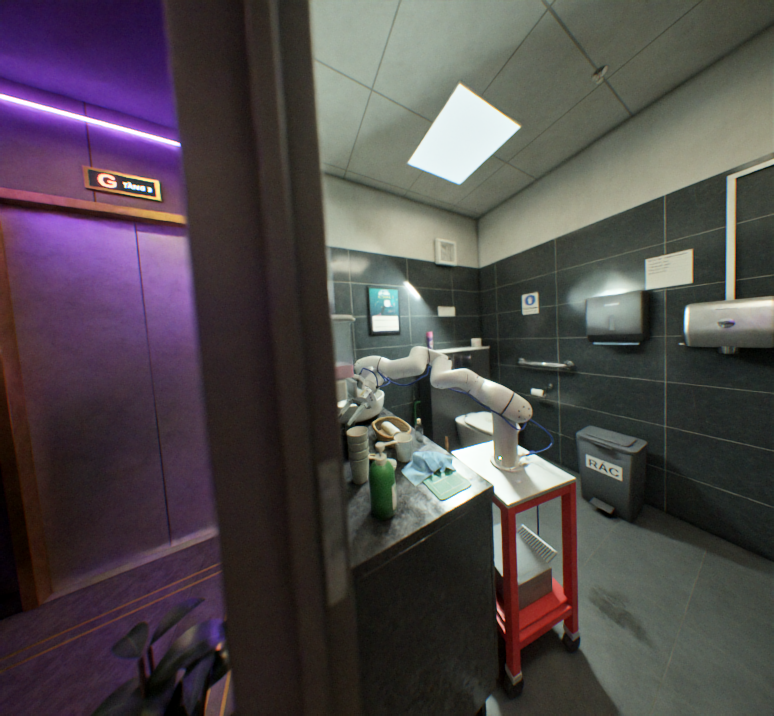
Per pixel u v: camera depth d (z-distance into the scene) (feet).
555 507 4.774
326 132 4.423
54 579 3.630
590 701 2.281
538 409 6.674
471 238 8.111
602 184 4.955
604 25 3.057
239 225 0.746
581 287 5.463
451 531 1.866
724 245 3.635
